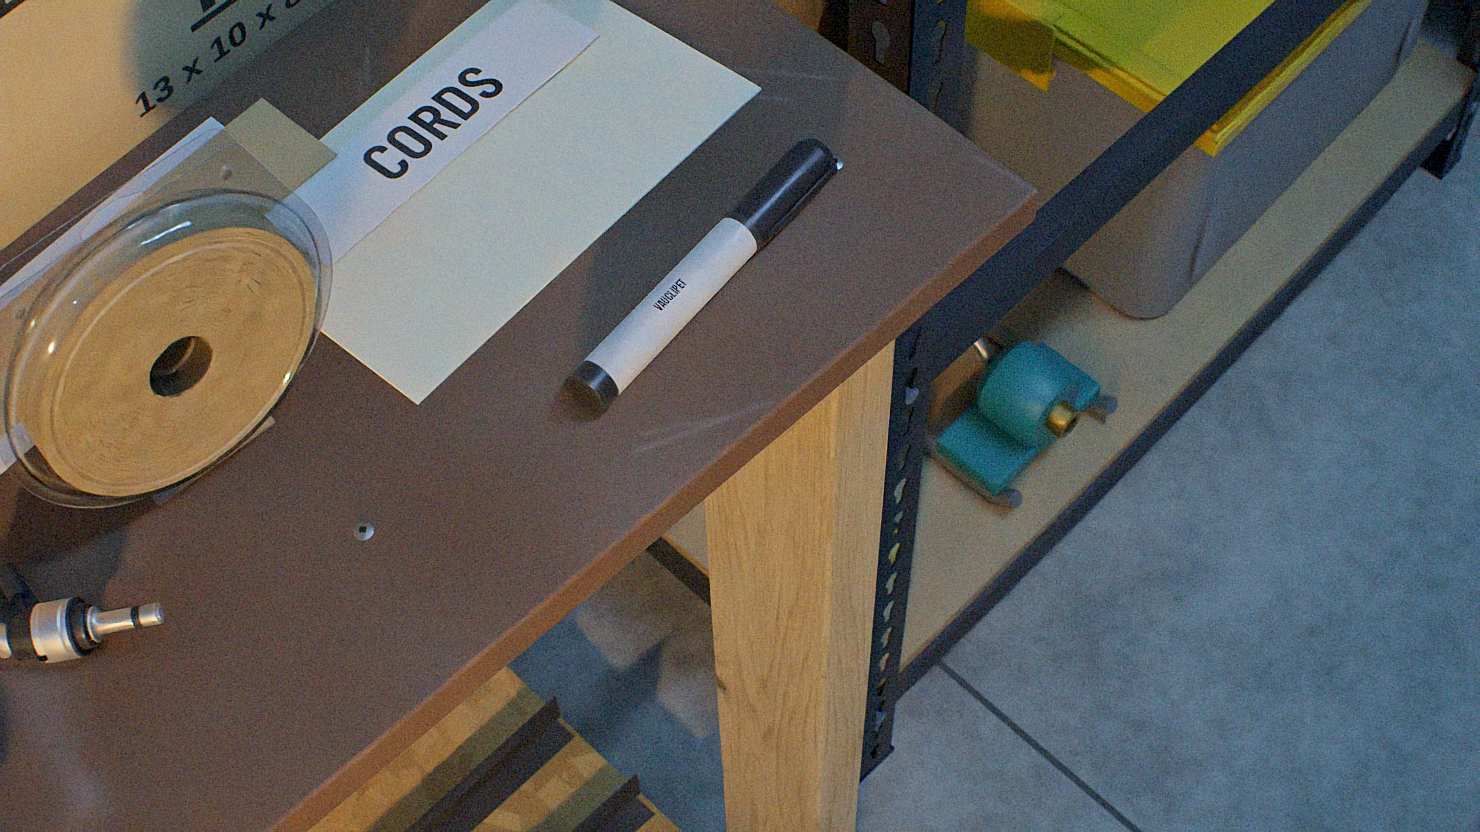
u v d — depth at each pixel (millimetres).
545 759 1446
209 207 588
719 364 683
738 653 1096
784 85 758
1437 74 1770
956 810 1495
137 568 640
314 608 630
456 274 707
